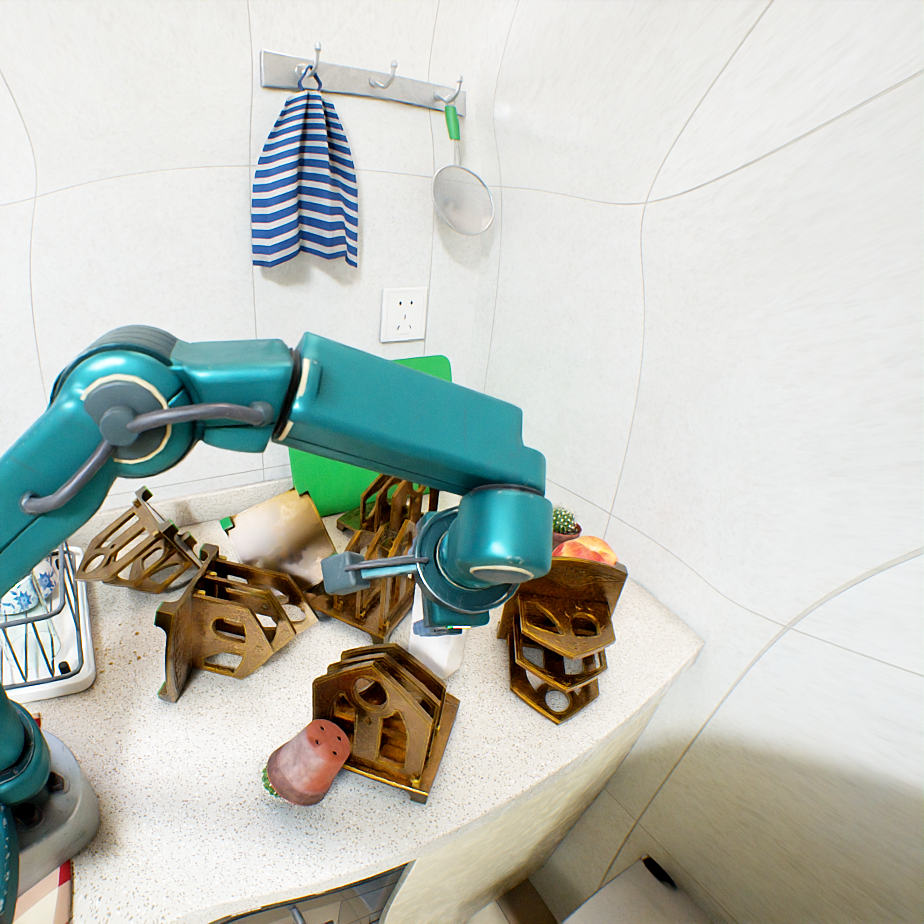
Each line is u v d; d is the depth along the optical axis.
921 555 0.423
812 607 0.460
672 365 0.563
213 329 0.735
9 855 0.267
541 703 0.503
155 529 0.627
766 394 0.448
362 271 0.786
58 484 0.217
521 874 0.832
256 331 0.761
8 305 0.609
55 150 0.529
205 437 0.222
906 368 0.409
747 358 0.455
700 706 0.563
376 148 0.706
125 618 0.634
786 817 0.541
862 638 0.451
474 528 0.257
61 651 0.575
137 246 0.648
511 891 0.940
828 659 0.467
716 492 0.525
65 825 0.325
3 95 0.500
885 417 0.415
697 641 0.551
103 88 0.522
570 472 0.776
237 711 0.510
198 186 0.643
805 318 0.430
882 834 0.504
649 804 0.656
